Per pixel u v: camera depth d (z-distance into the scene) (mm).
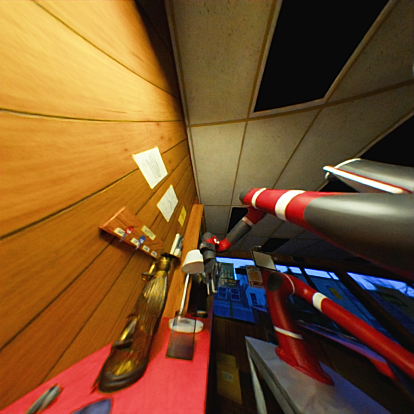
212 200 1718
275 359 529
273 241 2644
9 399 207
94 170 266
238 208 1797
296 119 893
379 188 235
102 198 282
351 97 813
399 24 674
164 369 242
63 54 242
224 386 1703
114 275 321
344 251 2629
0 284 178
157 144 534
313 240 2400
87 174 253
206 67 745
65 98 233
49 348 228
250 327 2295
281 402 404
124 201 345
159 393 198
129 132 368
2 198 173
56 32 240
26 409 194
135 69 413
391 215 154
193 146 1108
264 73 740
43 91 211
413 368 443
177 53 723
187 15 652
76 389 209
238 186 1450
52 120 214
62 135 223
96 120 276
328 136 967
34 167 194
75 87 249
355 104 839
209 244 531
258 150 1081
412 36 698
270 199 328
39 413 186
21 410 194
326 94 796
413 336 2324
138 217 407
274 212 316
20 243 185
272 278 706
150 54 508
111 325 328
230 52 703
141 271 431
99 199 275
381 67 747
